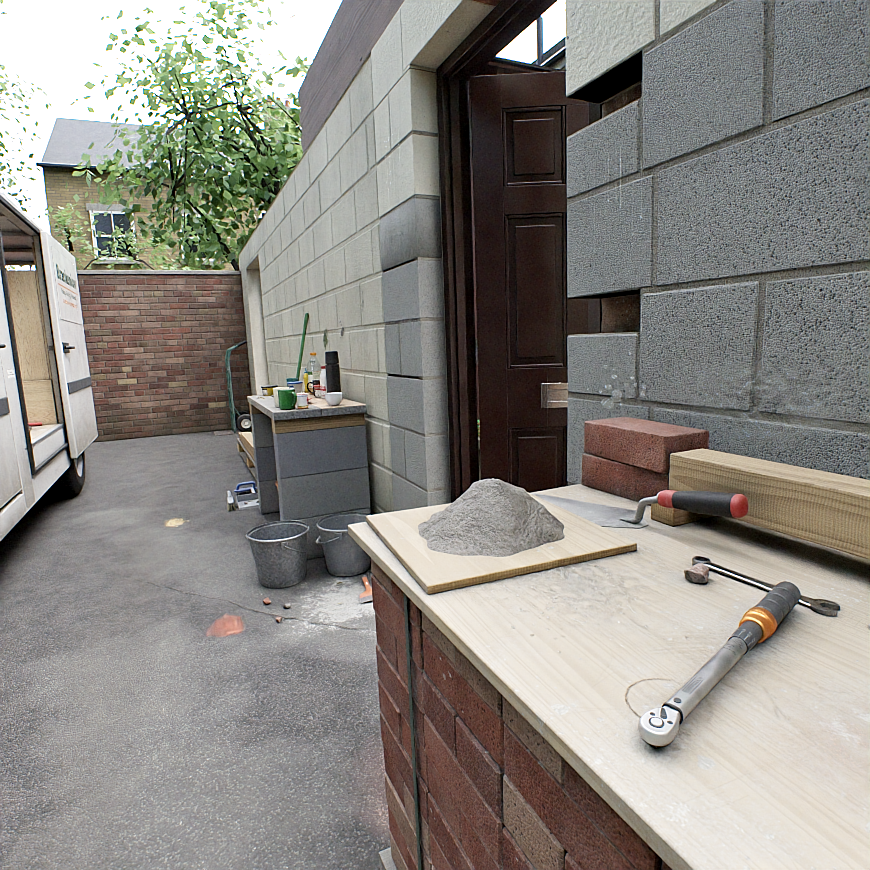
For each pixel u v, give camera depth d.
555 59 7.941
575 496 1.030
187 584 2.489
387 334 2.430
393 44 2.051
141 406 6.816
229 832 1.185
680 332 1.020
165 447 6.116
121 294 6.556
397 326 2.313
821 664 0.479
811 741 0.388
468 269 2.105
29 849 1.141
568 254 1.285
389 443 2.560
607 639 0.539
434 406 2.174
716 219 0.926
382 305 2.454
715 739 0.397
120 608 2.267
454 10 1.628
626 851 0.389
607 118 1.125
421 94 1.979
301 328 4.052
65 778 1.347
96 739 1.490
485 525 0.770
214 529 3.247
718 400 0.962
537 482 2.201
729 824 0.325
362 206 2.564
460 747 0.645
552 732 0.418
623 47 1.064
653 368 1.089
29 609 2.277
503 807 0.564
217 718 1.570
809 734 0.395
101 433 6.665
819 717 0.413
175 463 5.219
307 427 2.650
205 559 2.782
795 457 0.847
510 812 0.551
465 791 0.647
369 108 2.350
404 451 2.393
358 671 1.785
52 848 1.145
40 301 3.564
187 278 6.843
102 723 1.556
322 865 1.102
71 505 3.878
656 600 0.614
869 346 0.736
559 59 7.915
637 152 1.065
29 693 1.699
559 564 0.713
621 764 0.378
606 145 1.136
